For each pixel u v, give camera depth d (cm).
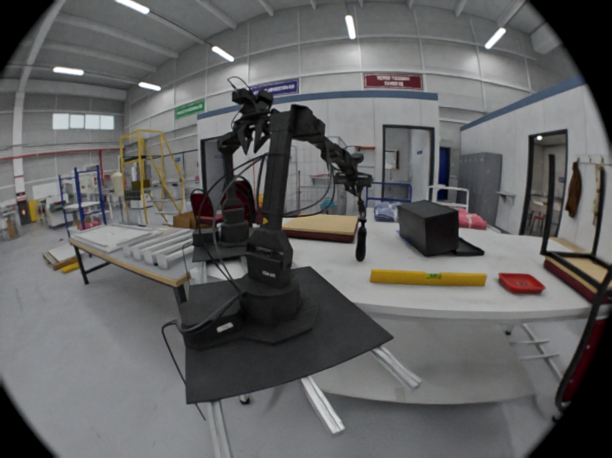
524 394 47.5
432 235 76.0
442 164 634.8
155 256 125.9
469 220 170.7
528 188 263.8
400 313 50.3
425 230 75.7
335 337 38.3
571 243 152.9
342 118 427.2
